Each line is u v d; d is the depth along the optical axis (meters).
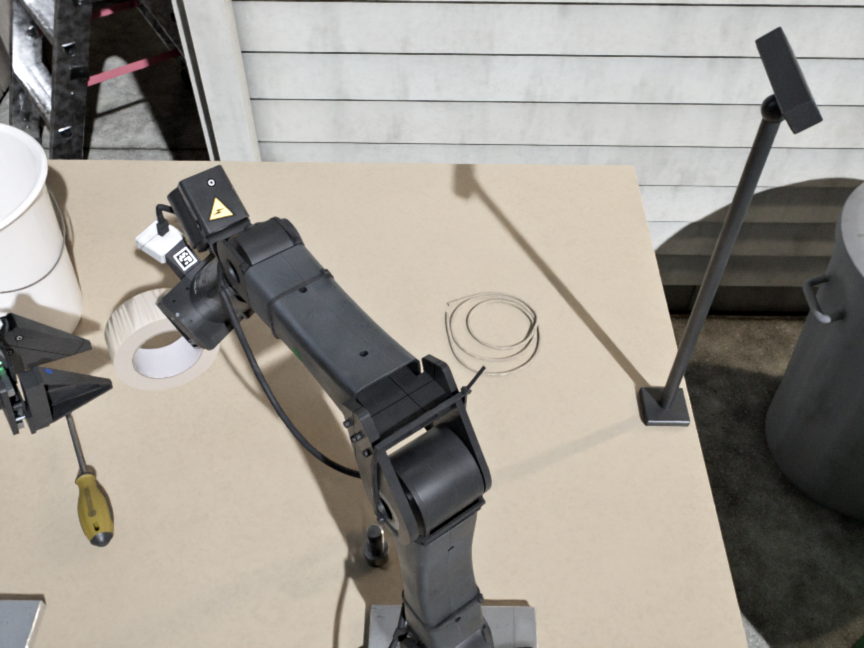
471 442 0.612
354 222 1.410
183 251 0.859
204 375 1.194
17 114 2.705
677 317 2.329
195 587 0.986
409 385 0.612
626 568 1.004
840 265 1.610
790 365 1.902
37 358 0.917
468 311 1.278
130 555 1.013
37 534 1.030
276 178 1.486
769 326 2.308
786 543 1.881
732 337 2.282
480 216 1.421
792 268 2.188
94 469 1.092
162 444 1.117
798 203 2.019
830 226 2.079
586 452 1.112
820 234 2.096
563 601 0.977
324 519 1.046
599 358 1.218
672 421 1.131
